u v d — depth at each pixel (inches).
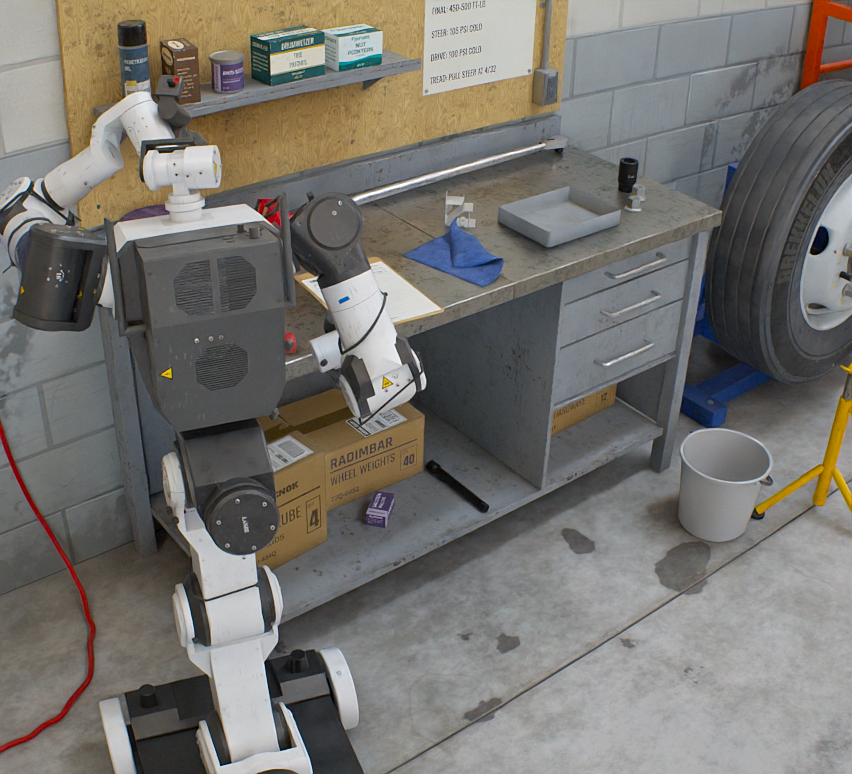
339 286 69.74
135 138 71.07
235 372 65.19
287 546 112.66
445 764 100.14
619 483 137.41
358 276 69.86
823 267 134.56
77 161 72.35
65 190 72.79
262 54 102.66
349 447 118.48
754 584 121.87
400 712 105.44
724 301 135.87
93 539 121.45
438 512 121.45
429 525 119.53
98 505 119.88
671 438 137.52
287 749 87.72
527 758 100.92
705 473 133.51
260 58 103.15
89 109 98.00
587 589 120.97
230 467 67.90
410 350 71.74
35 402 109.14
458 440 133.06
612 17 136.40
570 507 133.18
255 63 104.13
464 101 126.22
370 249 109.75
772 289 129.99
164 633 113.19
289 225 65.90
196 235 63.92
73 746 99.70
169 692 95.58
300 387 129.62
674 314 127.22
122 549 124.10
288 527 111.57
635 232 115.27
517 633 115.02
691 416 149.74
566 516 131.71
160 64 100.48
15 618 113.70
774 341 135.50
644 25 140.77
